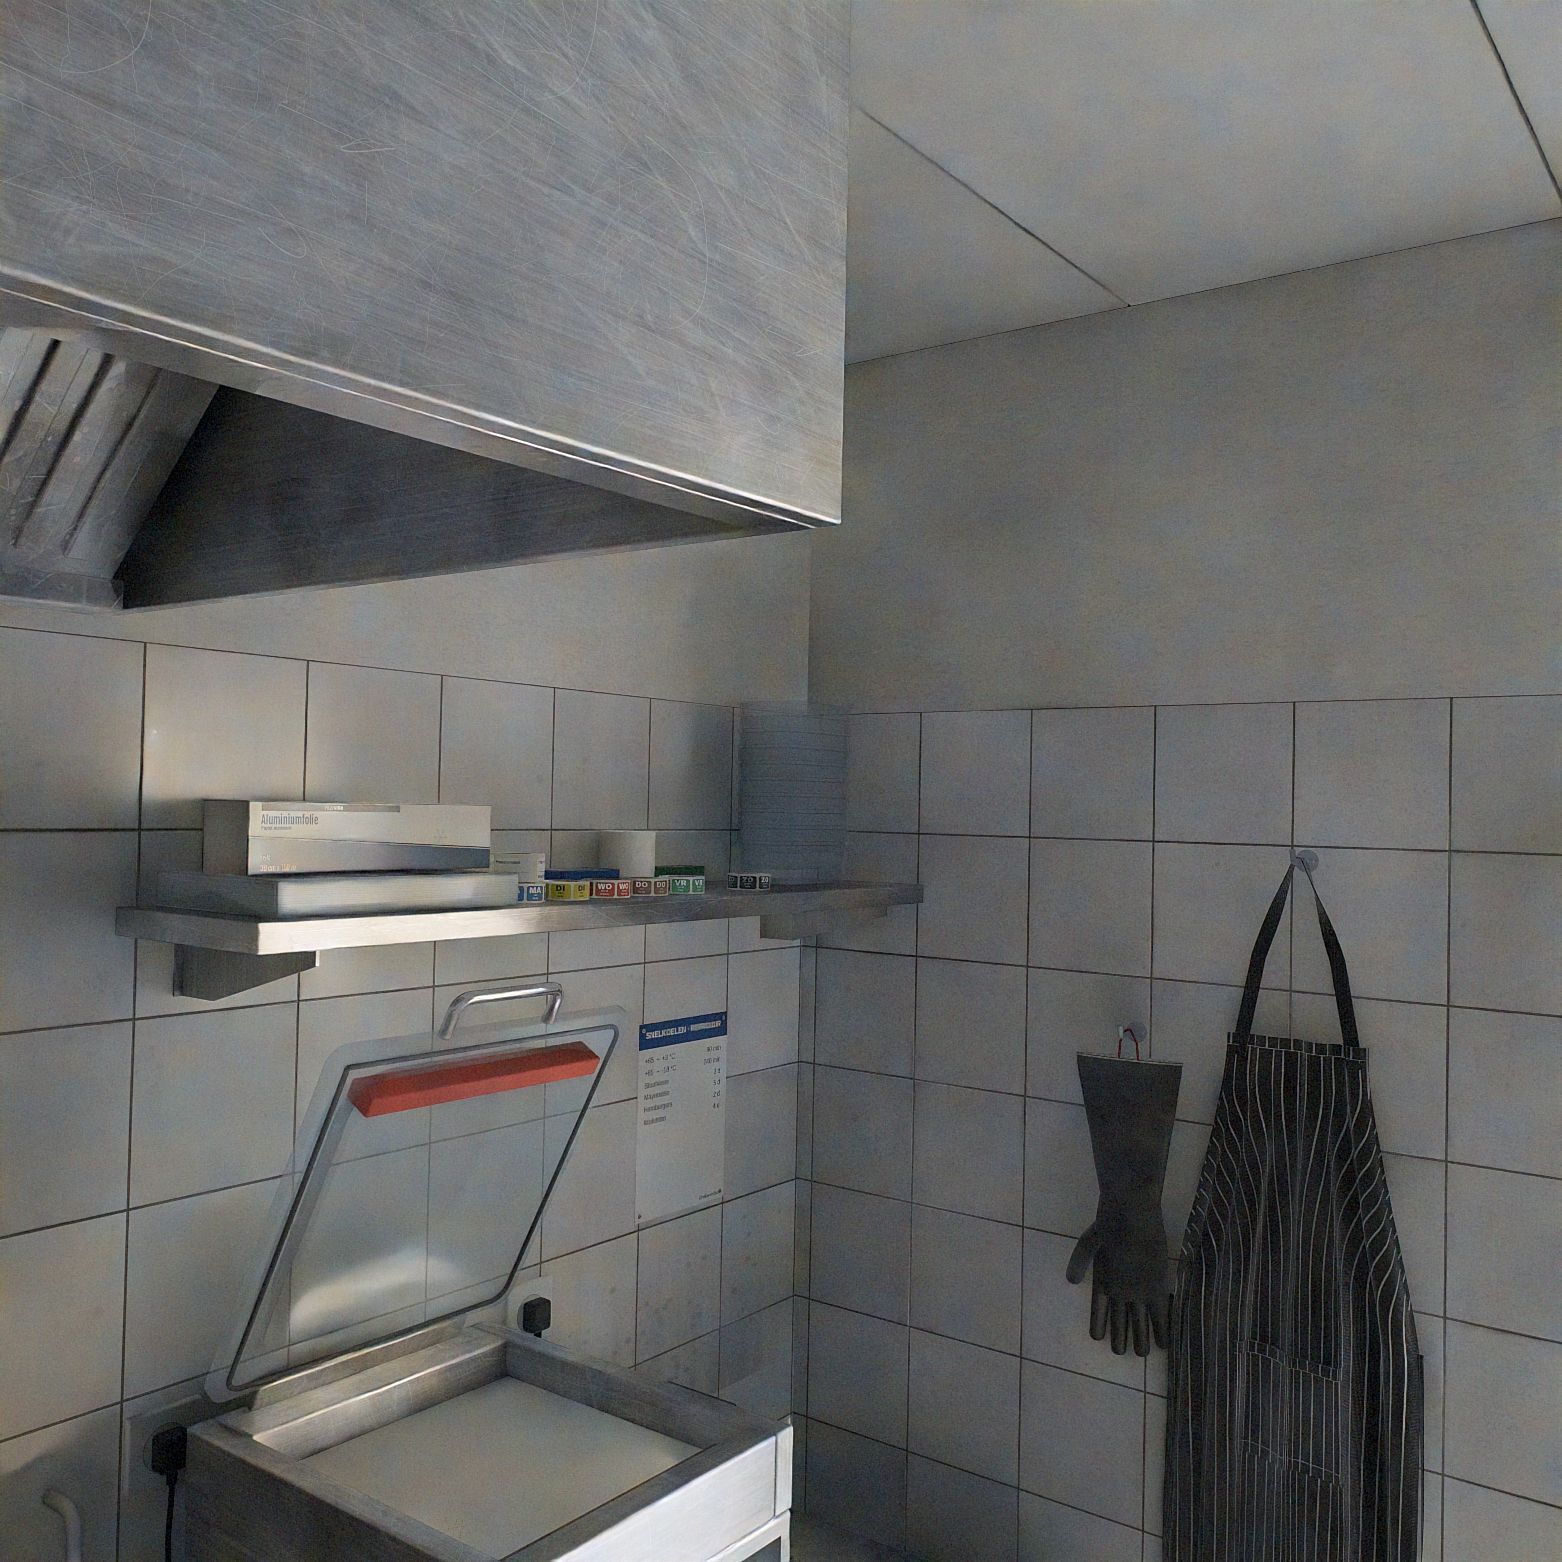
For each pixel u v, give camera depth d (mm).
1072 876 2159
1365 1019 1898
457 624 1848
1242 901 2002
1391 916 1882
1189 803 2052
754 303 840
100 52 526
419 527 1140
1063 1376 2143
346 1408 1507
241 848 1395
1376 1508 1861
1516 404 1810
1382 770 1894
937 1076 2290
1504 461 1816
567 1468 1449
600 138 736
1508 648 1807
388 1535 1241
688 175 792
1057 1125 2162
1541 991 1773
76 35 519
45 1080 1427
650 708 2146
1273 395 1997
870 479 2404
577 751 2023
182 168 552
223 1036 1584
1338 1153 1886
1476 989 1818
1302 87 1482
